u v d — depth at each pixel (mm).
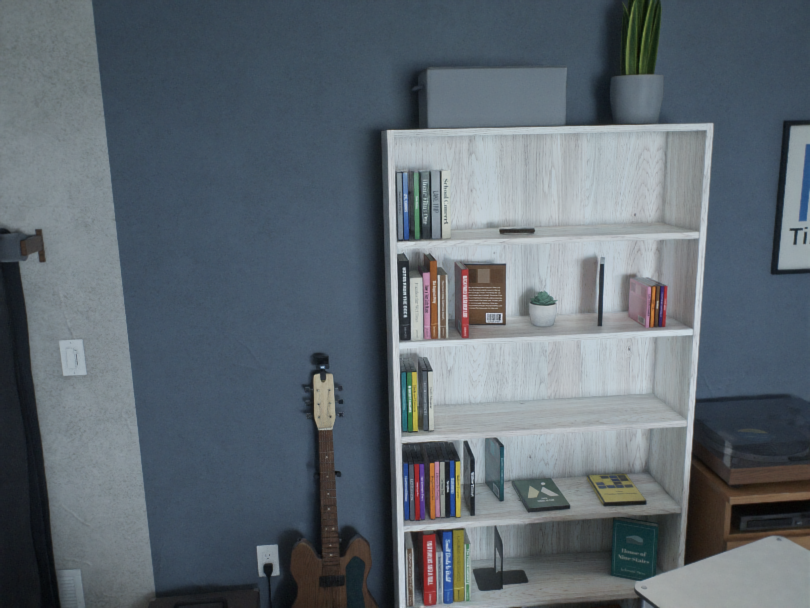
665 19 2225
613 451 2493
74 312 2247
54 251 2202
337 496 2459
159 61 2117
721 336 2465
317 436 2406
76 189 2170
